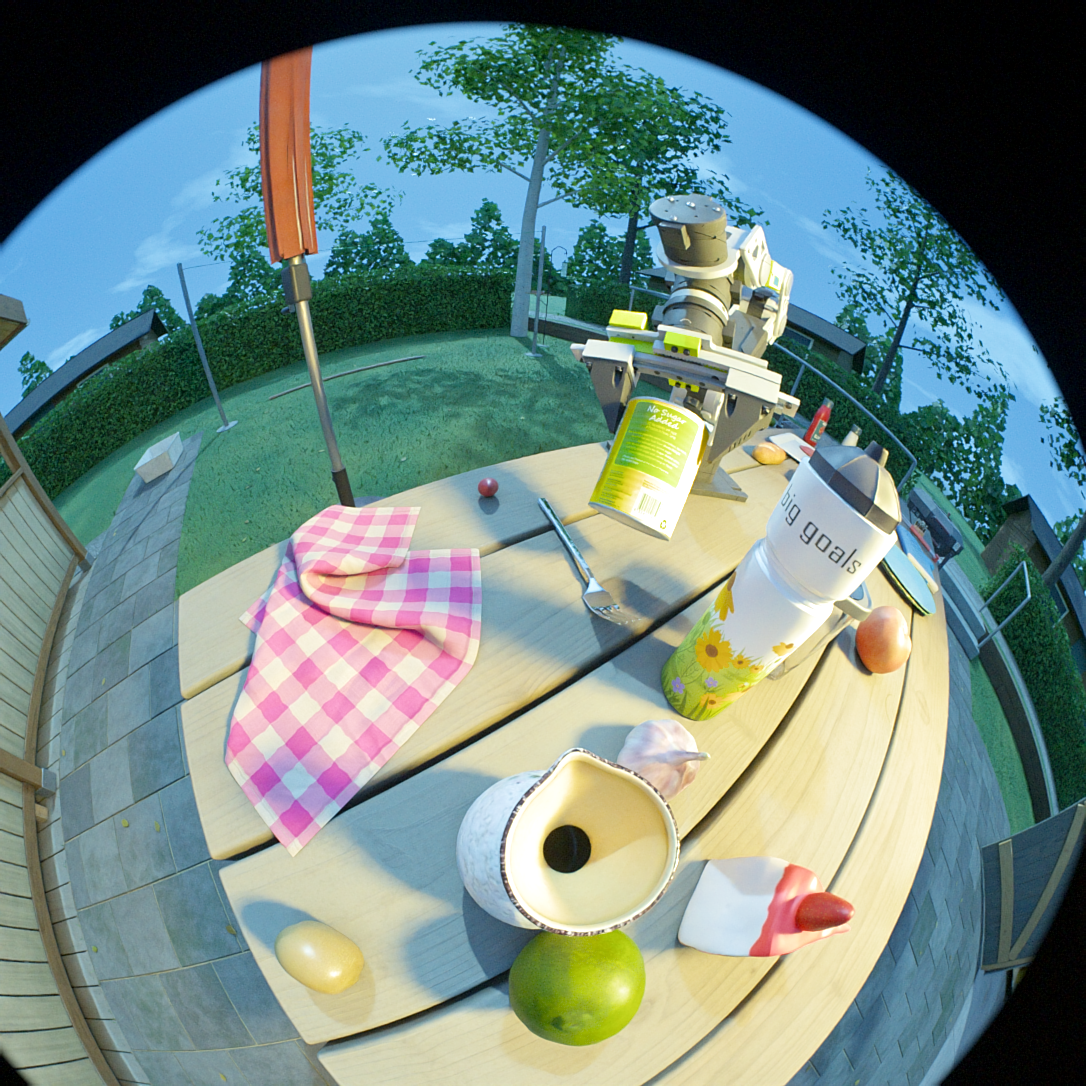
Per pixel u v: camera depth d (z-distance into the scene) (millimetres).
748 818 198
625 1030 123
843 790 198
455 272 4064
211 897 670
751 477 482
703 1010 122
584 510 375
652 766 188
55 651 1077
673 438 209
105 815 720
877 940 107
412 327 4540
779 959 136
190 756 213
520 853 97
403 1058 113
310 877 178
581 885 99
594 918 80
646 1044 114
